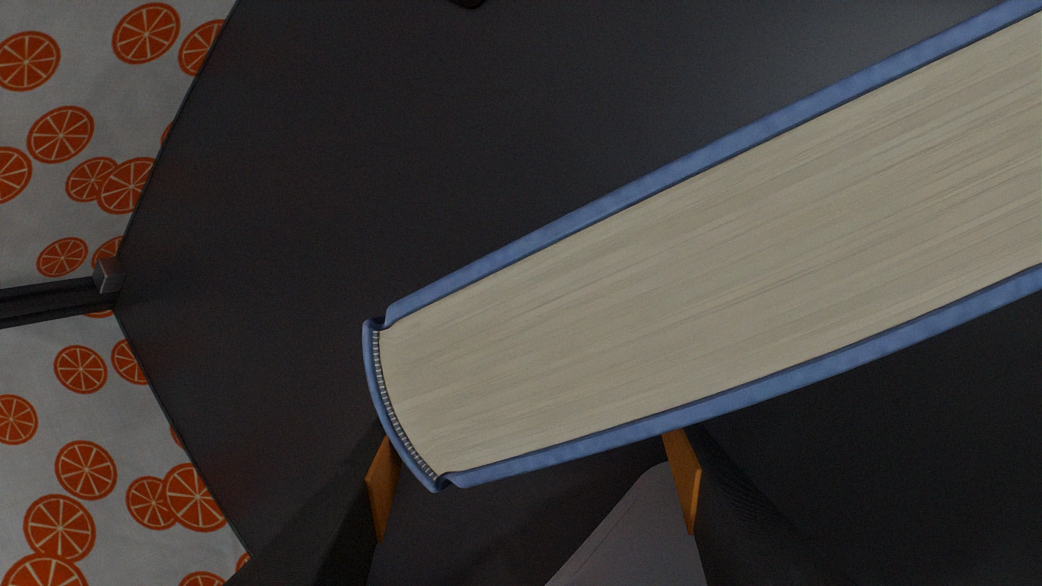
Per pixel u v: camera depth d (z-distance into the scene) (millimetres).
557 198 363
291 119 460
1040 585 247
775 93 295
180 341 575
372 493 118
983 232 76
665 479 318
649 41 324
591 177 351
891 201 83
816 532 310
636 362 107
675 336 103
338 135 439
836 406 299
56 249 545
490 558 421
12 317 529
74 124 453
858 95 82
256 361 516
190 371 573
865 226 86
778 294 94
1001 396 253
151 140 536
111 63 435
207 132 515
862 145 84
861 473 295
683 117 321
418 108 402
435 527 442
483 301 121
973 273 78
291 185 468
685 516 122
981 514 261
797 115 86
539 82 358
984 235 76
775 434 317
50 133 440
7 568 397
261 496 543
